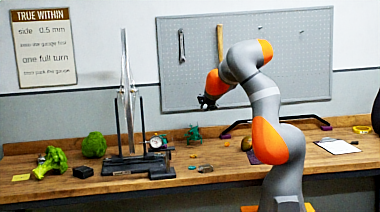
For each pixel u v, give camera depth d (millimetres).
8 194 2319
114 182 2386
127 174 2480
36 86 2821
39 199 2329
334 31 2966
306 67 2978
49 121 2882
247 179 2432
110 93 2888
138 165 2533
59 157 2487
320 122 3060
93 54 2828
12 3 2718
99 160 2708
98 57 2835
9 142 2881
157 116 2952
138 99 2915
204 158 2650
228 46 2894
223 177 2415
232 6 2861
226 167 2503
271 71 2958
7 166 2697
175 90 2914
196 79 2914
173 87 2908
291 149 2085
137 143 2951
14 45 2758
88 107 2891
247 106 3005
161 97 2910
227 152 2726
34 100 2845
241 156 2651
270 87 2152
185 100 2934
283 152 2073
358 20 2969
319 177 2514
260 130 2098
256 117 2142
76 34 2792
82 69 2839
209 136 2995
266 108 2124
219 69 2415
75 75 2832
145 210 3074
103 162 2608
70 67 2819
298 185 2149
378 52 3027
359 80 3052
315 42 2950
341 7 2939
